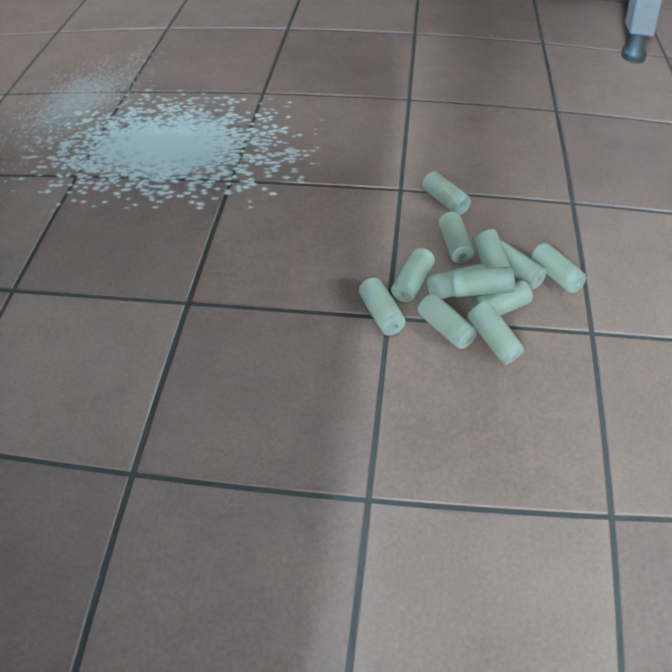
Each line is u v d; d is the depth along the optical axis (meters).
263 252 0.828
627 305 0.765
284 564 0.589
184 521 0.615
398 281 0.760
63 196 0.910
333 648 0.542
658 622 0.541
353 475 0.642
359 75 1.077
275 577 0.581
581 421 0.671
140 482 0.640
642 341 0.732
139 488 0.636
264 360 0.728
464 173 0.916
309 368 0.720
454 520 0.611
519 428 0.669
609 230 0.843
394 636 0.547
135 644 0.544
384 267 0.808
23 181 0.934
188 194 0.900
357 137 0.970
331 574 0.582
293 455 0.657
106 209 0.887
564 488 0.626
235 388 0.706
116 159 0.953
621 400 0.685
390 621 0.555
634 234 0.838
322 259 0.819
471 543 0.596
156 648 0.542
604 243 0.828
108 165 0.948
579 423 0.670
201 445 0.665
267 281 0.799
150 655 0.538
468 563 0.585
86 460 0.655
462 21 1.196
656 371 0.706
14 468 0.650
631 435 0.659
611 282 0.787
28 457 0.659
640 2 1.031
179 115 1.019
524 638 0.541
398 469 0.645
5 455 0.660
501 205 0.874
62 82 1.102
